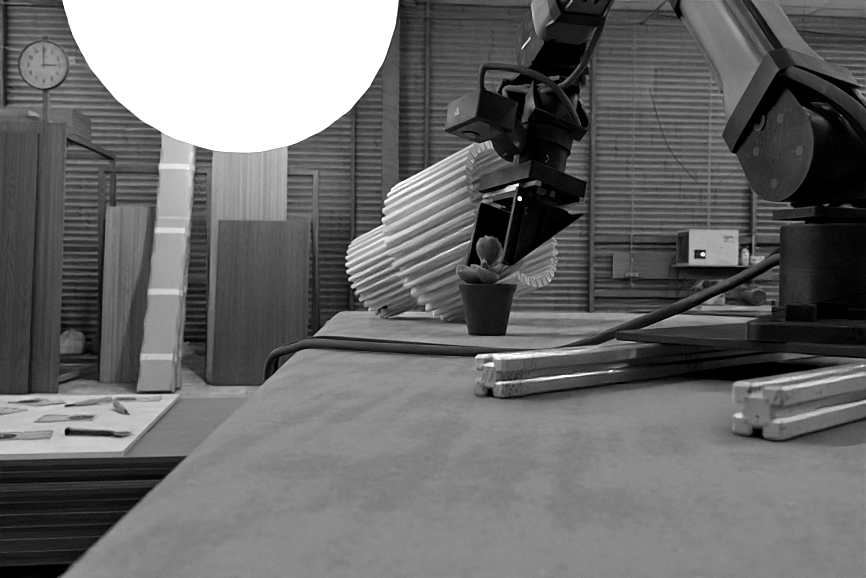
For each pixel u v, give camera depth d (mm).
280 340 7341
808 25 10742
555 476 253
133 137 10184
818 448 298
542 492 234
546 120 885
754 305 9616
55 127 6822
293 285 7425
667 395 429
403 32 10390
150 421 3033
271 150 7576
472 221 999
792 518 211
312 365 555
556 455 282
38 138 6798
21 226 6723
